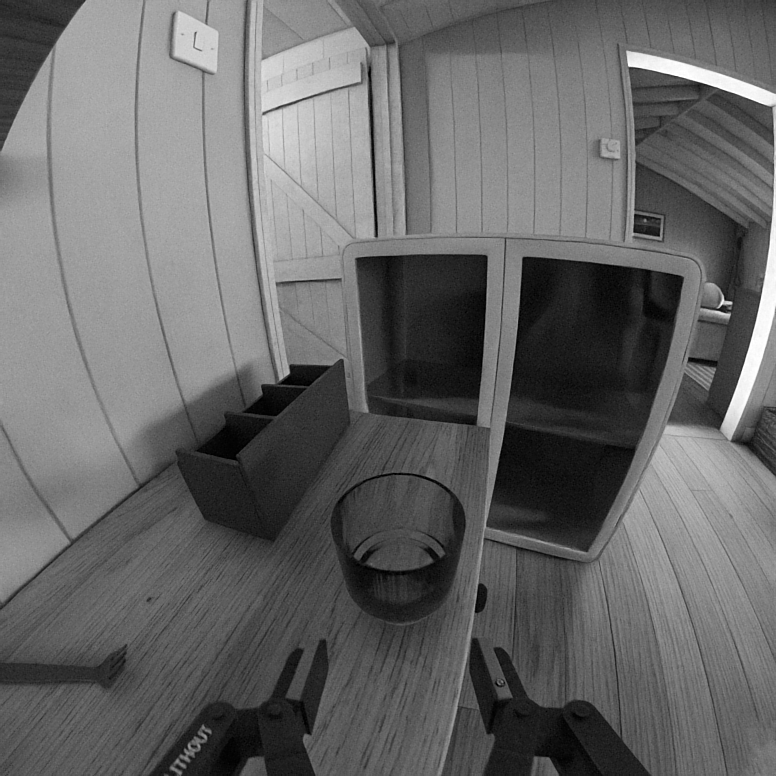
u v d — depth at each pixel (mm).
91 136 176
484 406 716
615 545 792
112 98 176
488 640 102
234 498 235
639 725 319
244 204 426
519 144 1013
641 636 510
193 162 314
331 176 1209
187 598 189
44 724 62
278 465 259
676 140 1917
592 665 486
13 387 165
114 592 177
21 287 160
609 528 672
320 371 411
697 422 1365
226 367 452
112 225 238
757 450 992
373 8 640
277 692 77
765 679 249
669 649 449
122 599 174
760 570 513
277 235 1411
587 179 986
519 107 935
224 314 435
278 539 254
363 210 1242
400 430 420
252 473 222
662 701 345
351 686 142
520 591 715
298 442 294
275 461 254
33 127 116
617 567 719
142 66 186
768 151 1126
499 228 1202
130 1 121
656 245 3395
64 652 114
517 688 77
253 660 152
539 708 63
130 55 166
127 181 238
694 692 326
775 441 866
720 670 337
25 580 154
